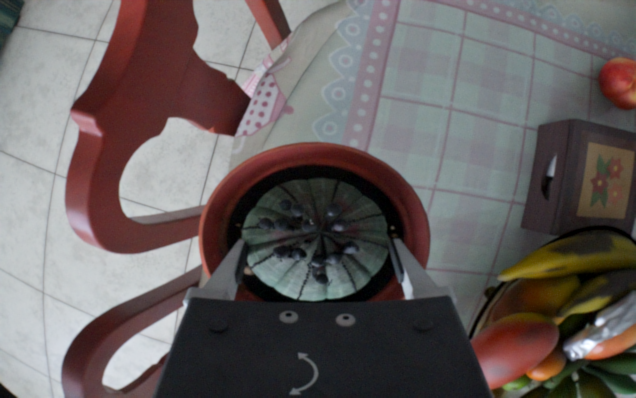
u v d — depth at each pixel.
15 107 1.214
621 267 0.334
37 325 1.055
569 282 0.324
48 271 1.113
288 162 0.232
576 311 0.289
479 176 0.506
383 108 0.515
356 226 0.179
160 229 0.385
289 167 0.231
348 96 0.515
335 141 0.504
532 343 0.267
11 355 0.995
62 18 1.286
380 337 0.102
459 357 0.089
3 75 1.231
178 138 1.237
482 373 0.081
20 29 1.268
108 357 0.275
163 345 1.098
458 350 0.093
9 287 1.075
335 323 0.110
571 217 0.407
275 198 0.190
